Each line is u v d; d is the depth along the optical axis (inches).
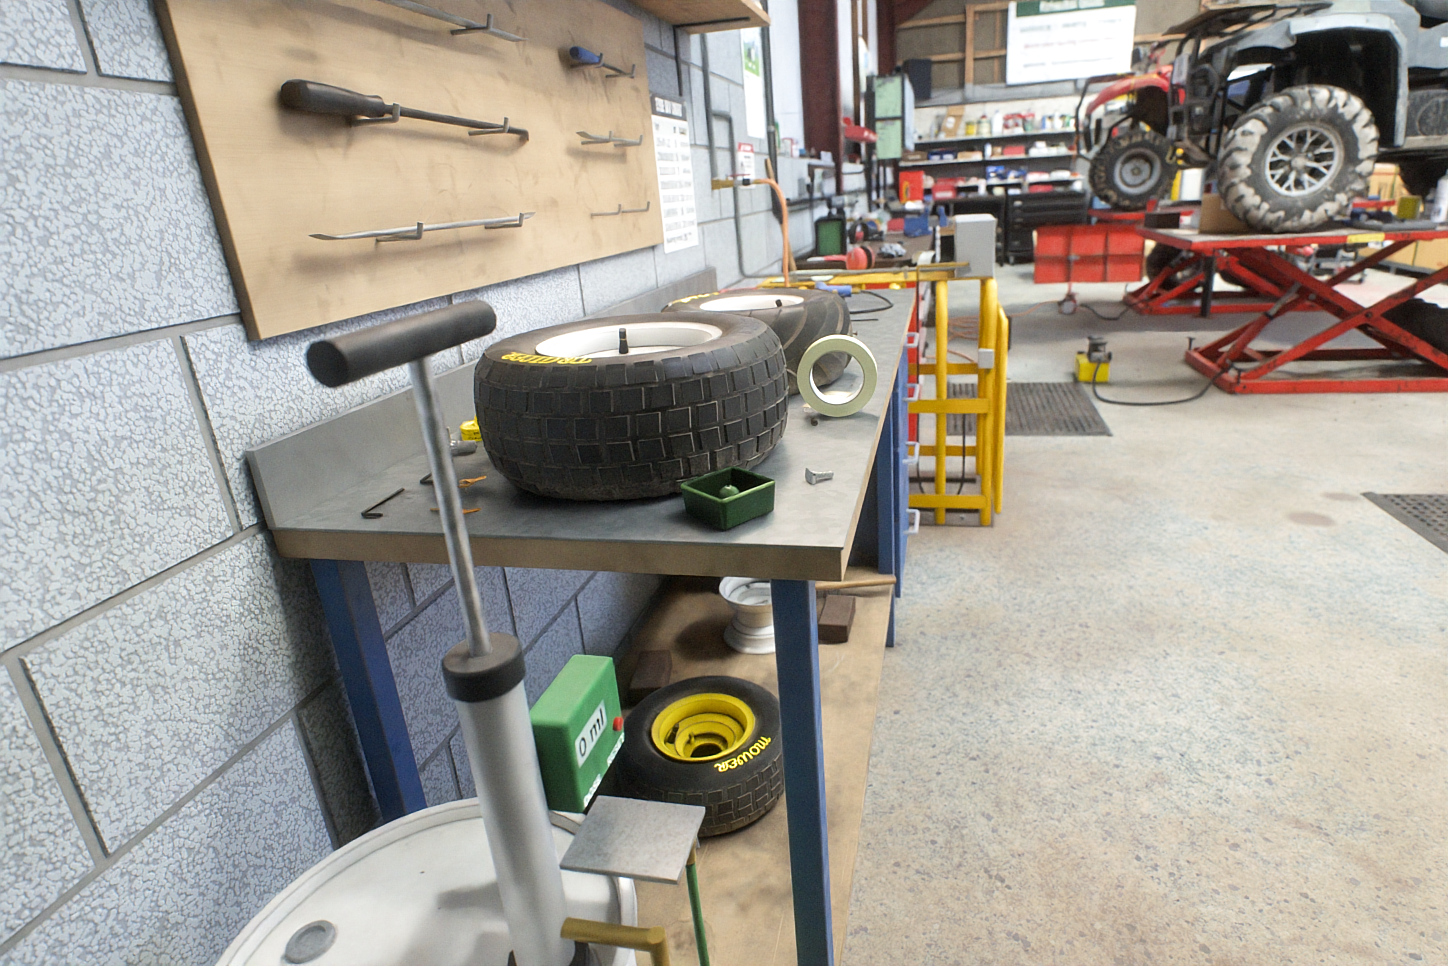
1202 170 400.14
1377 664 77.17
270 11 33.83
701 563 30.62
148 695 29.56
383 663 38.27
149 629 29.57
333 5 37.28
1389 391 161.52
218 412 32.27
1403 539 101.26
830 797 53.02
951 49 406.59
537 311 57.39
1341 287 287.98
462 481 36.91
